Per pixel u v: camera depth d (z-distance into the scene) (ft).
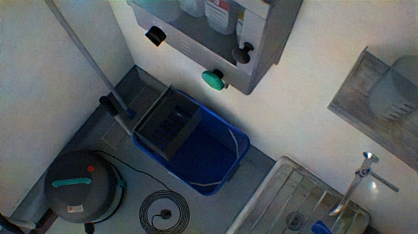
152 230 5.577
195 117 4.793
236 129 4.918
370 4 1.824
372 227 5.246
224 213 5.693
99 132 6.101
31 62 3.761
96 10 4.248
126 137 6.050
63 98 4.793
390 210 4.155
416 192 3.284
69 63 4.435
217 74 2.529
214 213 5.691
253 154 5.983
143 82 6.407
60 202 4.644
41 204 5.678
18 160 4.630
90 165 4.834
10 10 3.026
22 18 3.236
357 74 2.101
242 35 1.895
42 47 3.781
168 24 2.389
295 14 2.216
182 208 5.699
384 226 4.824
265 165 5.947
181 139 4.872
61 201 4.637
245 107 4.459
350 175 4.082
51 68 4.160
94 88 5.397
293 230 5.341
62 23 3.529
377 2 1.777
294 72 2.993
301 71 2.906
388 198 3.889
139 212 5.663
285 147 4.754
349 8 1.961
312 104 3.258
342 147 3.597
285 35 2.391
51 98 4.533
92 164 4.854
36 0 3.257
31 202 5.629
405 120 2.010
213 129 5.512
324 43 2.397
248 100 4.200
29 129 4.473
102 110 6.066
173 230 5.596
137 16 2.687
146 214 5.654
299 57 2.751
